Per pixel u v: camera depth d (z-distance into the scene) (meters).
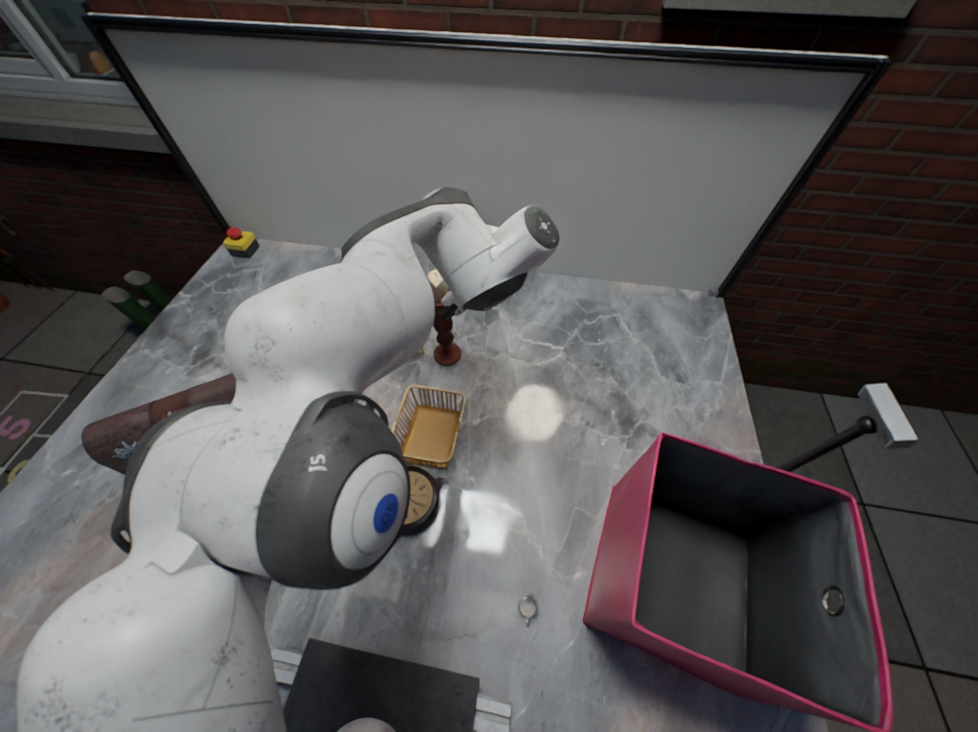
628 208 0.994
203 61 0.889
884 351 1.697
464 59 0.795
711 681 0.617
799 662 0.543
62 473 0.850
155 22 0.824
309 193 1.134
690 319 1.102
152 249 1.998
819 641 0.524
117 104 1.528
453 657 0.662
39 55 1.424
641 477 0.614
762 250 1.405
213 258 1.263
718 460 0.597
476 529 0.780
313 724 0.579
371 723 0.570
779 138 0.808
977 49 0.897
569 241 1.107
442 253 0.527
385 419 0.287
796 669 0.543
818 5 0.850
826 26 0.910
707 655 0.652
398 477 0.247
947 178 1.119
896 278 1.403
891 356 1.714
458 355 1.019
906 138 1.059
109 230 1.936
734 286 1.555
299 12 1.066
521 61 0.780
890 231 1.270
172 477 0.239
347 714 0.586
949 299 1.435
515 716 0.618
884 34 0.904
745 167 0.865
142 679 0.181
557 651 0.666
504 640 0.675
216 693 0.203
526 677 0.646
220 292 1.172
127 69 0.930
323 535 0.202
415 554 0.754
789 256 1.406
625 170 0.918
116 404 0.950
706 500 0.710
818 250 1.368
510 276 0.542
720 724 0.611
